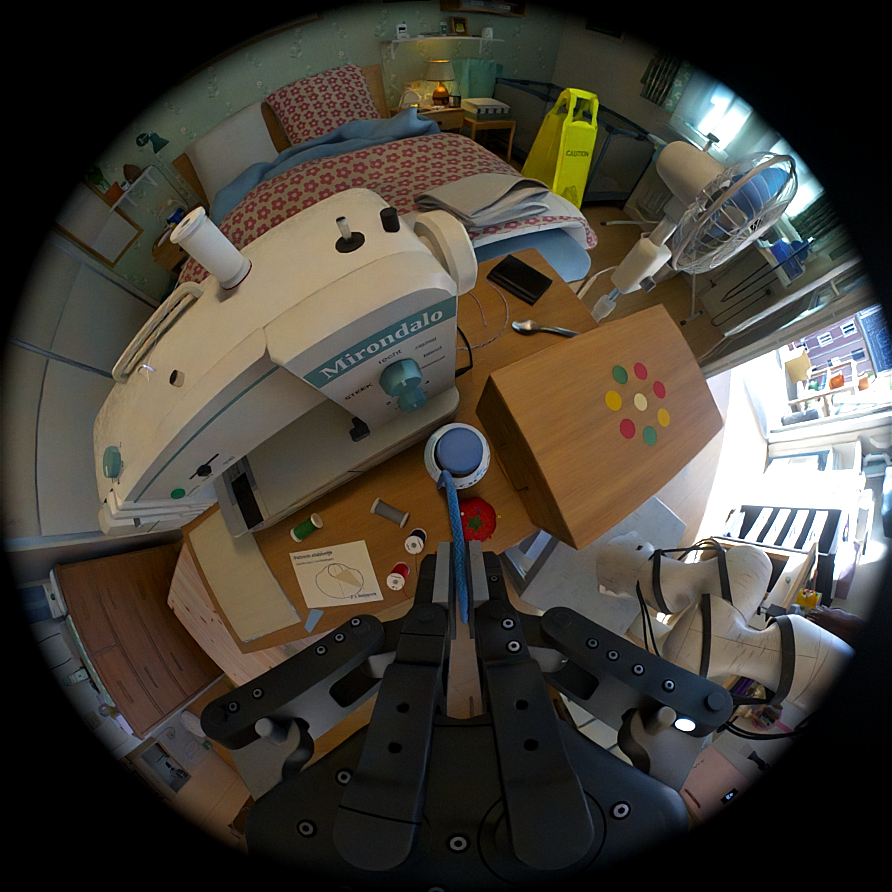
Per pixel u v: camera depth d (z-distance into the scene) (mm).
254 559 367
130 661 336
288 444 298
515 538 374
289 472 295
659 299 1223
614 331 249
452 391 303
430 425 304
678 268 274
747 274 753
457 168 655
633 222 1121
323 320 108
